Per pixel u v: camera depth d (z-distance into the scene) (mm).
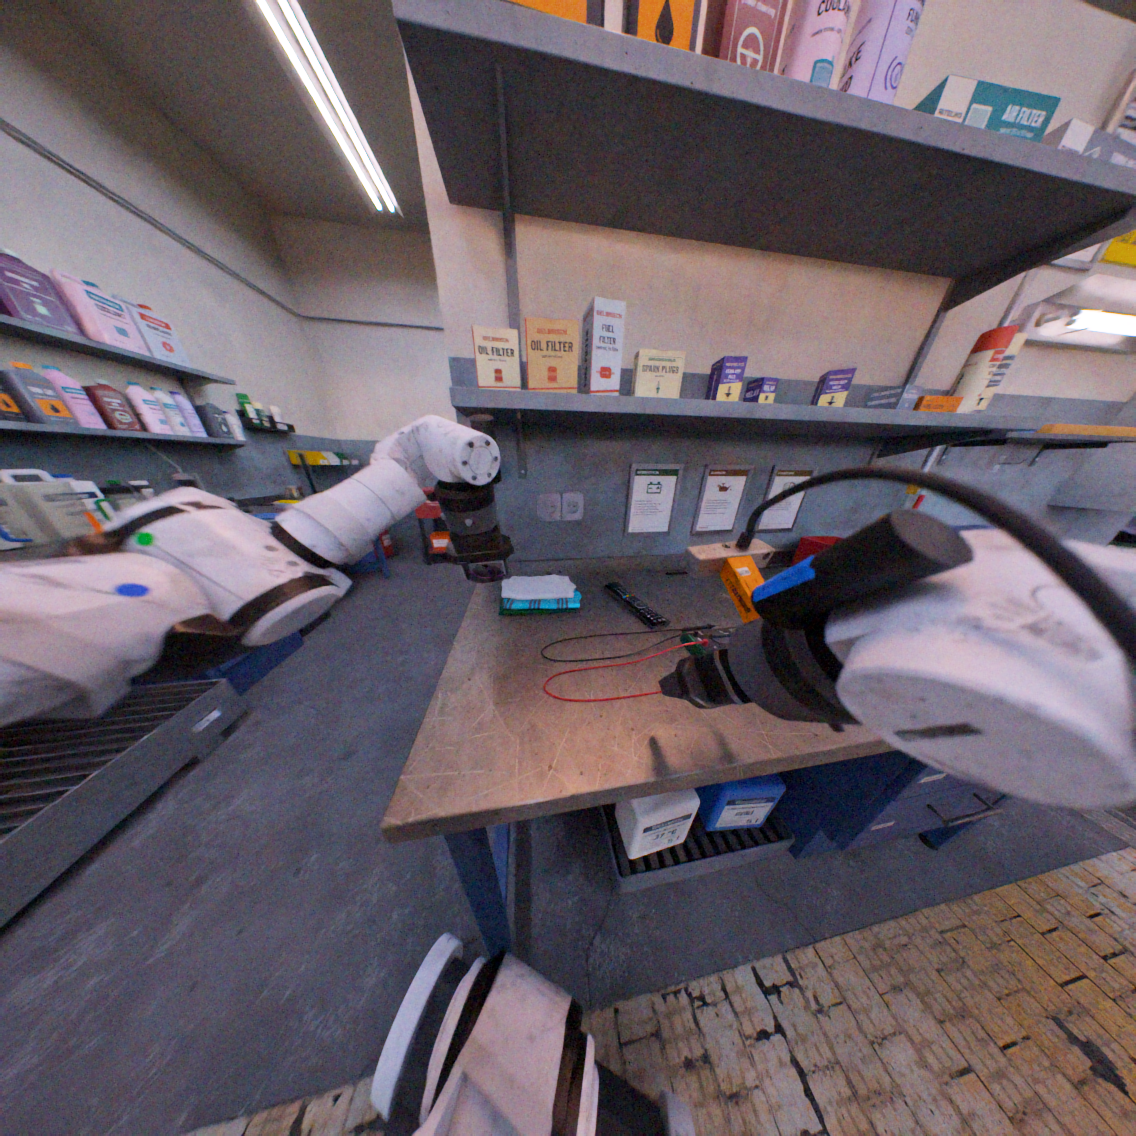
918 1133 499
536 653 520
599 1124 418
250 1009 604
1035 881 804
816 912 744
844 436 851
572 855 847
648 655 518
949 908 754
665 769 325
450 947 597
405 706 1356
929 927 722
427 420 336
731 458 823
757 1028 590
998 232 557
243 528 224
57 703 148
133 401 1360
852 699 126
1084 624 96
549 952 679
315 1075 540
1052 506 1130
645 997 623
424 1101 281
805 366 745
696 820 852
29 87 1187
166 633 175
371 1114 508
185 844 862
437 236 535
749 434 801
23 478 1127
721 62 344
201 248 1807
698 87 349
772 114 374
